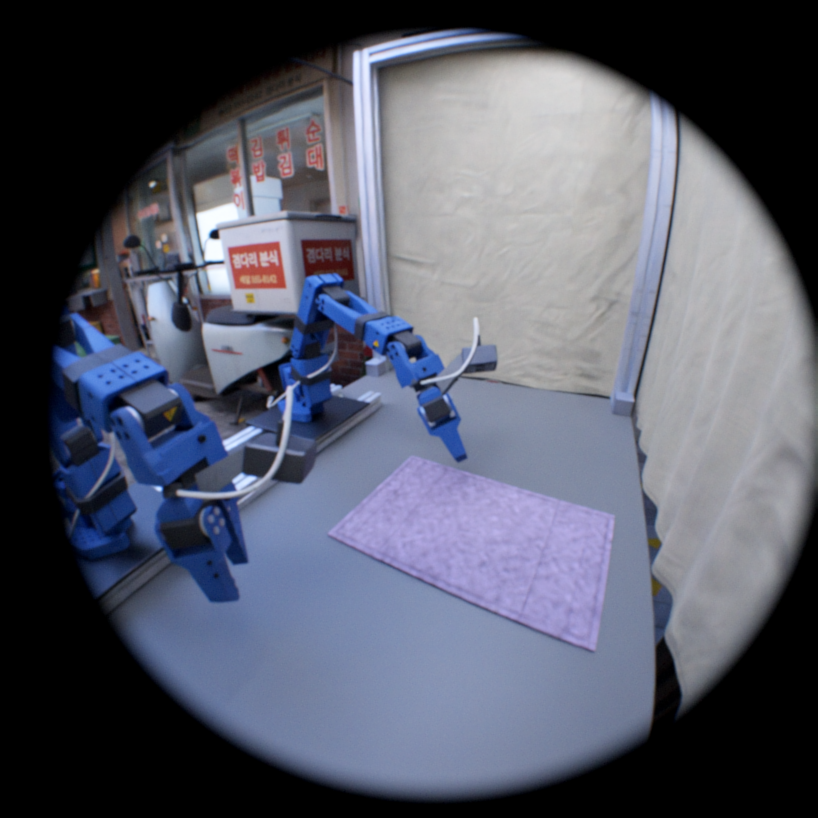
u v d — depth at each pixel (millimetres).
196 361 2356
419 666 263
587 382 761
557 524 402
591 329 706
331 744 207
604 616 297
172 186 2533
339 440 594
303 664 261
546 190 630
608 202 593
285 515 425
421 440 591
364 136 680
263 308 1538
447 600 319
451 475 492
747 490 202
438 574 342
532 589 323
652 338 613
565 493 459
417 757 201
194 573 232
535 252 690
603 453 546
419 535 390
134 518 359
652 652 260
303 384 541
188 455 225
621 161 555
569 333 724
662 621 972
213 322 1850
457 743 210
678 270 495
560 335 732
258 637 280
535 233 674
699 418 322
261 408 2440
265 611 304
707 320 338
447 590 325
